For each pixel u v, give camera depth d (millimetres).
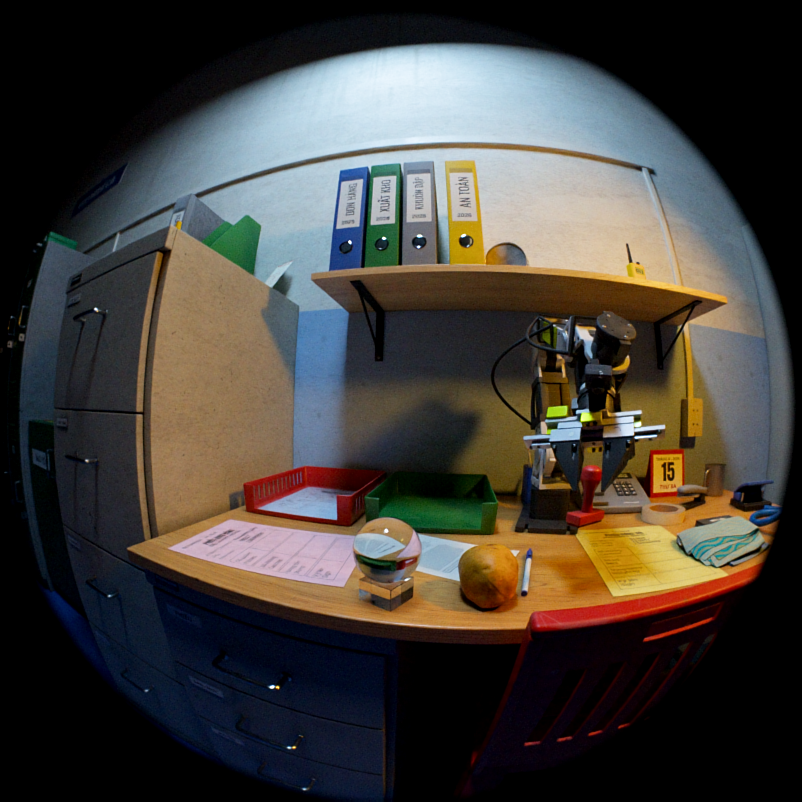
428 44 1073
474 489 975
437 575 465
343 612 355
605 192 939
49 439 898
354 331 1085
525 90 989
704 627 211
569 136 960
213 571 414
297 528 656
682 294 637
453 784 500
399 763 431
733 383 836
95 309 507
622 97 896
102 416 528
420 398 1044
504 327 1005
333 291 881
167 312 547
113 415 520
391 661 376
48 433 900
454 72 1046
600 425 405
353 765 360
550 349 542
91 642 767
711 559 336
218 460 726
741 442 822
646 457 911
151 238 519
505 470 995
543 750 281
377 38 1127
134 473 505
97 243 1398
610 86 904
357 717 361
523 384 992
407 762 604
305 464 1104
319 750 371
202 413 672
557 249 976
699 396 872
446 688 975
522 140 978
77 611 914
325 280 800
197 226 948
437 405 1035
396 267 756
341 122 1128
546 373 741
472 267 726
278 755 386
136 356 509
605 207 941
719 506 596
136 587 510
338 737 365
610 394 433
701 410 833
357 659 363
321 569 471
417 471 1041
